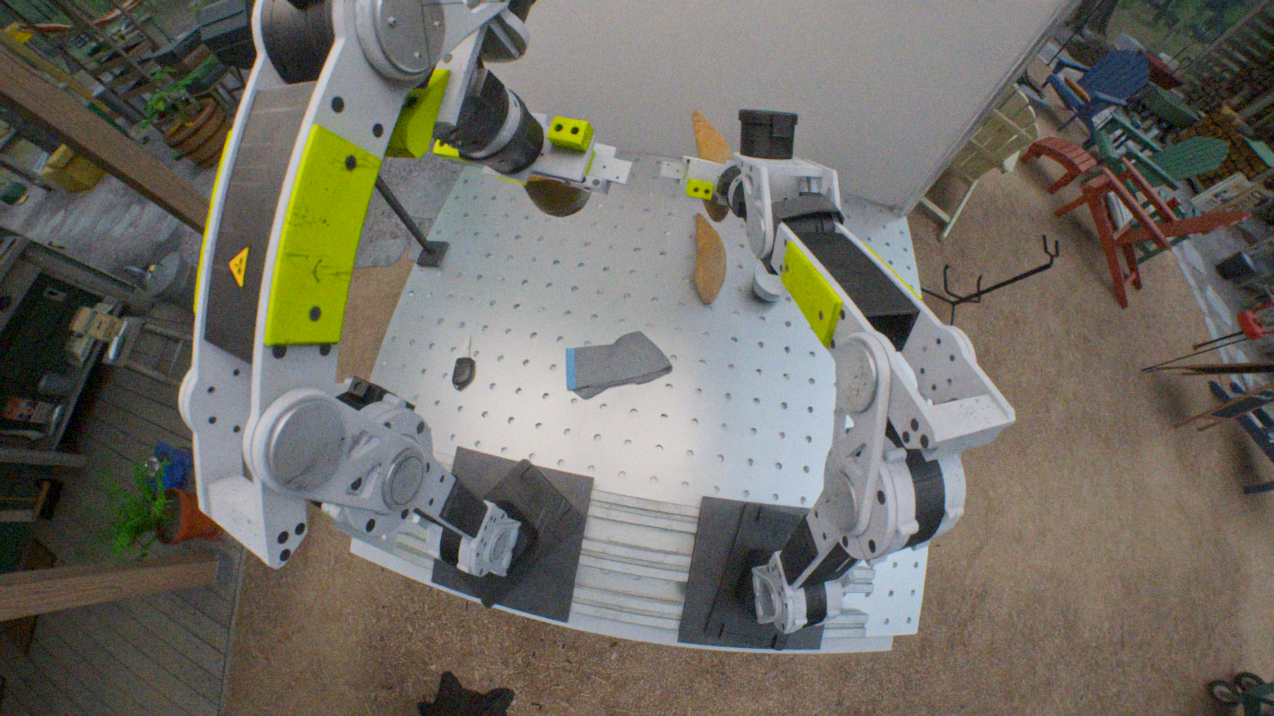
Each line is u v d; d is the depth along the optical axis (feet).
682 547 1.855
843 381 0.687
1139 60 6.065
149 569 2.716
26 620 2.998
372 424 0.544
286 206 0.315
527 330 2.219
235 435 0.426
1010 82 1.337
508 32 0.583
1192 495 4.368
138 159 2.292
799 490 1.948
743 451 2.016
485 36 0.565
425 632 3.966
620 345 2.124
